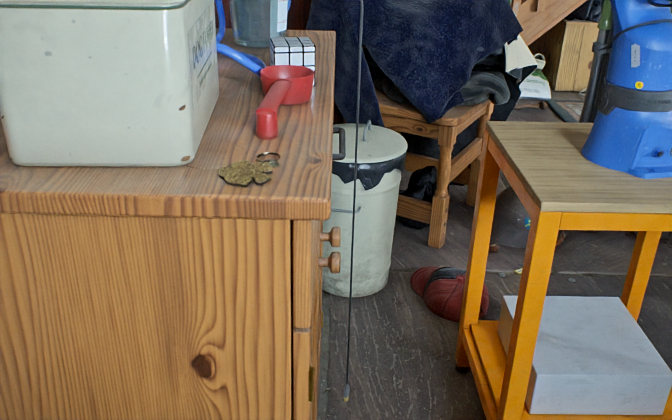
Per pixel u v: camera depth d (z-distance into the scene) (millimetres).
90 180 601
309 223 608
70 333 662
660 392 1238
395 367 1600
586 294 1910
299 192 588
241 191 587
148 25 569
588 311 1403
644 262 1450
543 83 3687
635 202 998
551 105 3555
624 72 1067
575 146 1212
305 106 817
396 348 1666
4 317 654
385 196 1741
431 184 2310
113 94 595
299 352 673
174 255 621
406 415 1456
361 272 1827
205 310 649
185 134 622
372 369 1591
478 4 1866
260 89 881
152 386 692
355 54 1945
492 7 1913
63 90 591
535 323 1089
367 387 1534
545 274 1047
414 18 1850
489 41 1908
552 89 3885
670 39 1029
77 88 591
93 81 589
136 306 647
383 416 1452
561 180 1068
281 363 677
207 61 729
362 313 1800
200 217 588
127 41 575
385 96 2113
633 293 1486
